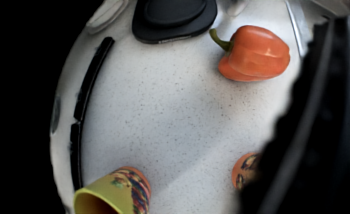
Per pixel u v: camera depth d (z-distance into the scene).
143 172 0.192
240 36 0.164
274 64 0.182
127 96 0.179
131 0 0.149
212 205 0.229
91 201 0.098
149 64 0.188
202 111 0.220
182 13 0.175
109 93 0.167
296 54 0.275
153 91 0.193
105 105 0.165
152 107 0.194
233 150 0.238
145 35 0.163
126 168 0.168
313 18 0.400
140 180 0.164
